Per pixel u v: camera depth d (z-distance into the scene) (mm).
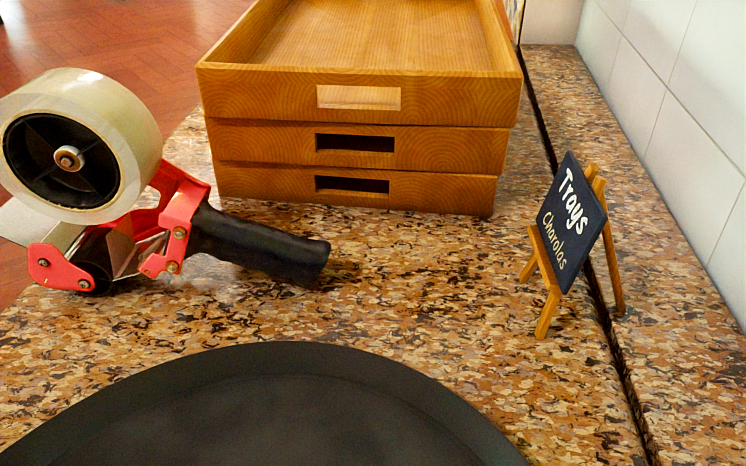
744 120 482
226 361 407
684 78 595
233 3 4797
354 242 549
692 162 564
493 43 637
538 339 447
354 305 476
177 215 430
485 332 452
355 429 374
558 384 411
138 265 475
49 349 436
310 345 411
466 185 568
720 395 407
